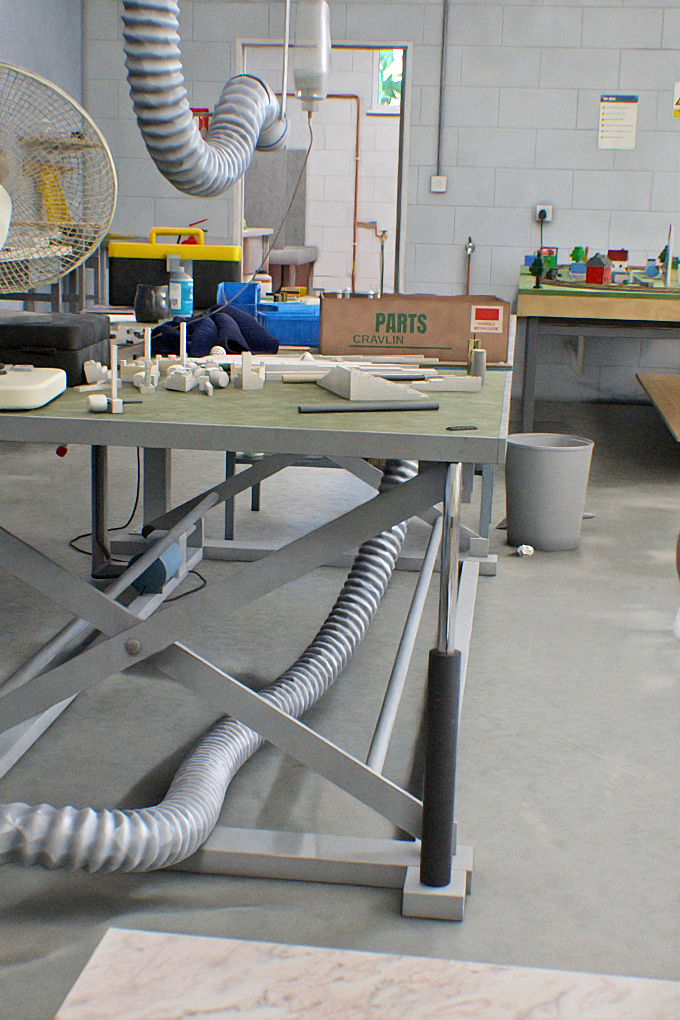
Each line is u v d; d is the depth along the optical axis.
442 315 3.281
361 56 13.334
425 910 2.462
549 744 3.278
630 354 8.906
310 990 0.649
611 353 8.918
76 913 2.449
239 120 2.908
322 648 3.480
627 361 8.916
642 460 7.003
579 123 8.676
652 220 8.736
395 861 2.570
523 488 5.082
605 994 0.652
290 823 2.825
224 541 4.917
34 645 3.886
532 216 8.814
